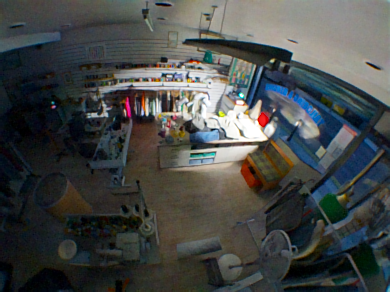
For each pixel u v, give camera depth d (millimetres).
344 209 911
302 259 858
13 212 1188
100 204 2097
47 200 1135
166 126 2717
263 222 2258
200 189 2709
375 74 780
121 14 1453
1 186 1003
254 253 1811
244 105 3860
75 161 2671
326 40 826
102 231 1183
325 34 710
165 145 2353
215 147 2933
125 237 983
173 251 1760
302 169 2441
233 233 2077
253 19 1140
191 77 3711
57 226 1557
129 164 2918
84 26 2026
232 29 2165
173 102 3734
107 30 2441
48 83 2667
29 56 1972
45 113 2684
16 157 1410
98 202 2115
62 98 3105
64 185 1355
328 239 849
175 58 3391
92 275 1219
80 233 1062
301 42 1365
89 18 1383
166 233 1963
